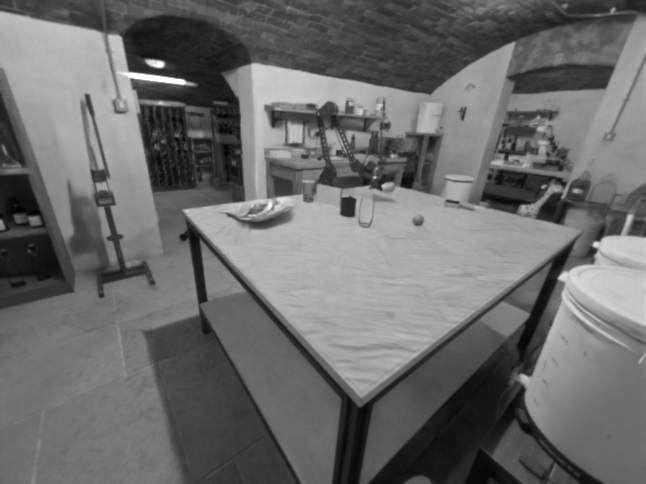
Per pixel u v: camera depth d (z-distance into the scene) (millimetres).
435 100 4292
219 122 5259
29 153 1782
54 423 1190
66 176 2060
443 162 4384
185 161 5016
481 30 3027
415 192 2092
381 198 1865
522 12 2719
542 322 1981
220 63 2988
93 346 1583
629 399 509
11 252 2000
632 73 2753
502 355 1668
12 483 1000
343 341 611
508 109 5900
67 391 1326
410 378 1199
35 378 1383
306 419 1012
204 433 1174
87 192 2163
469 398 1392
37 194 1751
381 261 986
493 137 3920
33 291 1910
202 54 2944
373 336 631
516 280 906
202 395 1332
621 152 2905
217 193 4957
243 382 1161
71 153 2035
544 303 1571
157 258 2587
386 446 941
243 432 1184
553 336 650
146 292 2084
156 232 2560
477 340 1439
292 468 881
